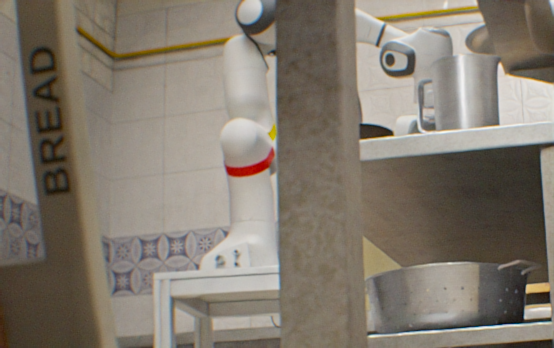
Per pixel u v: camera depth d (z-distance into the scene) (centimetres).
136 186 571.2
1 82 468.0
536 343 205.2
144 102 578.9
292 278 63.2
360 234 66.3
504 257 307.1
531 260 313.4
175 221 564.2
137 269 563.2
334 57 65.1
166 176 569.4
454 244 286.8
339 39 65.4
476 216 258.0
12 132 476.1
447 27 559.1
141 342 489.5
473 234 276.5
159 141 573.5
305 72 65.2
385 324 221.4
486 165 216.8
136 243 565.7
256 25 279.2
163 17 586.1
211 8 582.3
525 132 205.1
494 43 336.2
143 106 578.6
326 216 63.5
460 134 207.0
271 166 287.9
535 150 208.6
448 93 212.9
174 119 574.3
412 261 305.4
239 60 284.3
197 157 568.4
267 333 481.0
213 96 572.9
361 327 64.6
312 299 62.8
